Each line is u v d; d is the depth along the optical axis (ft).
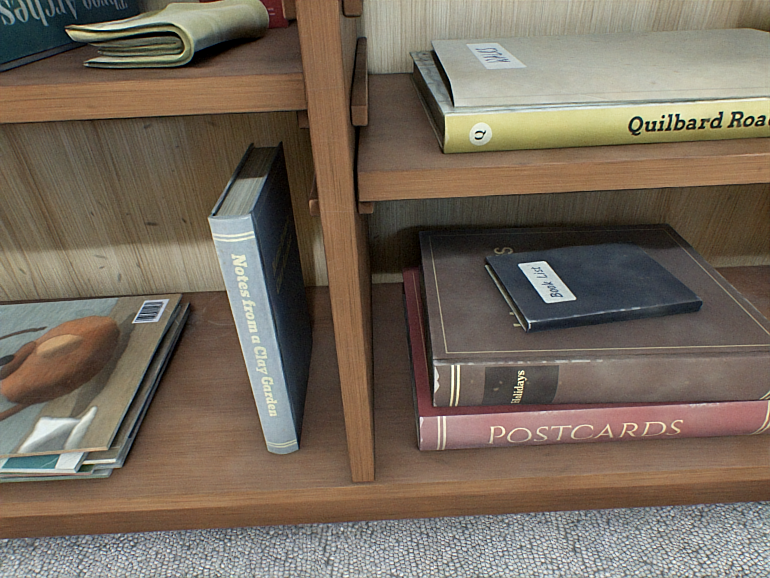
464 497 1.420
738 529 1.414
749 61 1.019
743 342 1.227
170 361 1.664
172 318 1.733
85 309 1.759
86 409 1.358
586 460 1.286
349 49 0.939
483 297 1.425
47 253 1.899
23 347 1.593
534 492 1.417
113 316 1.718
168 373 1.616
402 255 1.953
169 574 1.367
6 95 0.774
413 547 1.405
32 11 0.947
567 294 1.355
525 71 1.007
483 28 1.516
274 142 1.690
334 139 0.769
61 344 1.600
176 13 1.054
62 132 1.649
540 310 1.300
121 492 1.257
